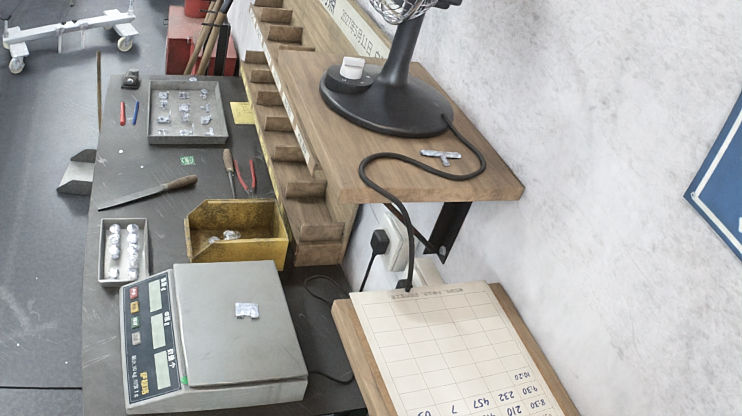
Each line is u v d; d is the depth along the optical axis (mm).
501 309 718
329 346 1114
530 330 706
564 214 648
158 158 1458
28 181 2294
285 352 946
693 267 465
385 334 633
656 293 510
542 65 676
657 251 511
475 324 683
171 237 1235
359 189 614
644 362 518
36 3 4029
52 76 3106
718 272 436
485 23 788
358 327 634
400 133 721
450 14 879
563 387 634
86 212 2266
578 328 620
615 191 568
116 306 1028
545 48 668
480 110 812
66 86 3052
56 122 2729
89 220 1193
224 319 965
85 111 2890
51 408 1482
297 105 766
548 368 655
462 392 590
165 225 1260
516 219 738
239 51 2804
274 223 1306
